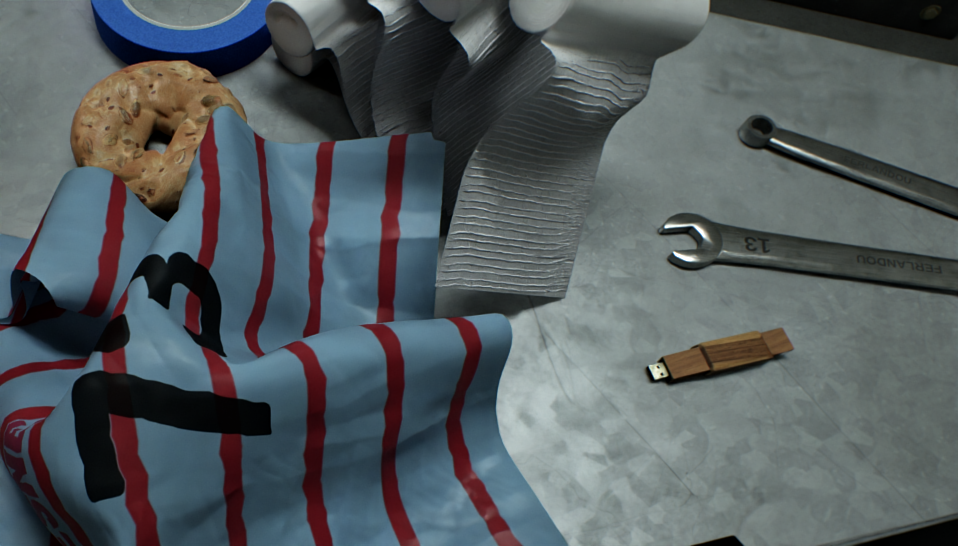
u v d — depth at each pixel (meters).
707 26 0.466
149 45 0.430
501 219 0.352
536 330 0.389
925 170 0.427
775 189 0.422
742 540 0.350
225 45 0.430
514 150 0.335
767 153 0.431
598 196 0.419
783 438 0.368
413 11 0.354
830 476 0.362
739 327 0.390
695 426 0.370
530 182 0.354
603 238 0.409
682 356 0.377
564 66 0.300
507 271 0.366
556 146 0.346
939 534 0.177
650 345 0.386
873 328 0.391
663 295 0.397
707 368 0.374
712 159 0.429
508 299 0.395
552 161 0.355
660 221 0.414
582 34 0.307
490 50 0.324
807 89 0.448
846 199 0.420
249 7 0.441
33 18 0.465
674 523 0.353
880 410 0.374
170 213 0.405
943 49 1.577
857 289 0.399
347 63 0.391
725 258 0.400
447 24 0.370
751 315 0.393
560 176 0.363
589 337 0.388
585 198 0.378
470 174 0.333
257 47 0.446
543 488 0.359
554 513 0.354
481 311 0.393
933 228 0.413
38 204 0.415
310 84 0.447
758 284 0.400
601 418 0.372
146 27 0.435
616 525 0.352
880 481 0.361
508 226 0.356
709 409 0.374
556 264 0.383
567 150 0.355
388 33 0.352
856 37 1.587
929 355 0.385
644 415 0.372
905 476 0.362
